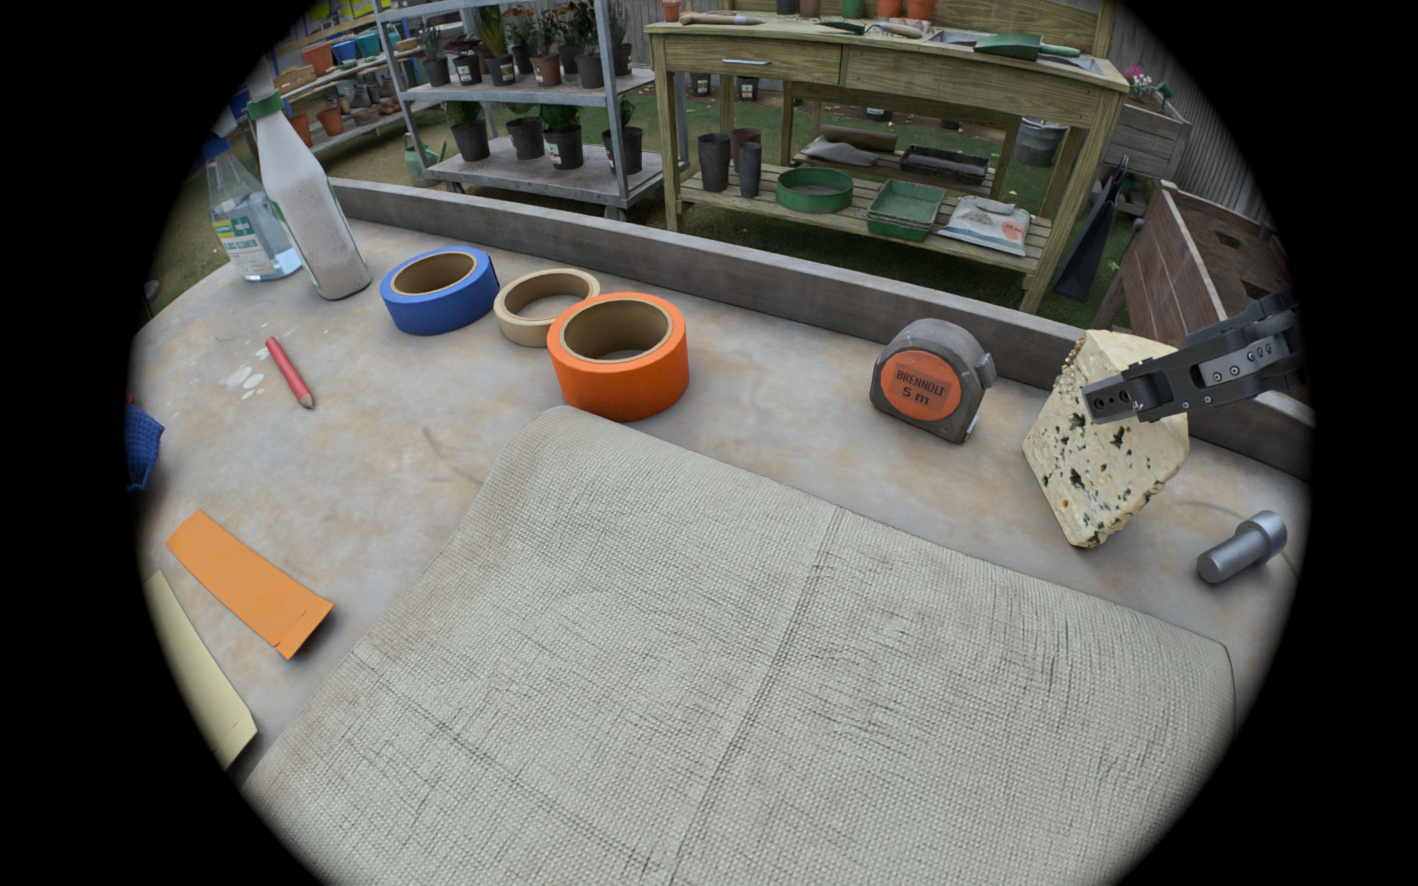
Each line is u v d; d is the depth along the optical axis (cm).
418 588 27.3
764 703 23.5
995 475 33.1
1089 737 20.6
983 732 21.7
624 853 19.3
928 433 35.8
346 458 35.1
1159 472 22.3
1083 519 28.1
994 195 215.0
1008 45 120.2
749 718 23.1
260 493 33.0
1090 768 20.0
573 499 29.1
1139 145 213.8
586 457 30.3
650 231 47.2
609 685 24.1
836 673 24.1
